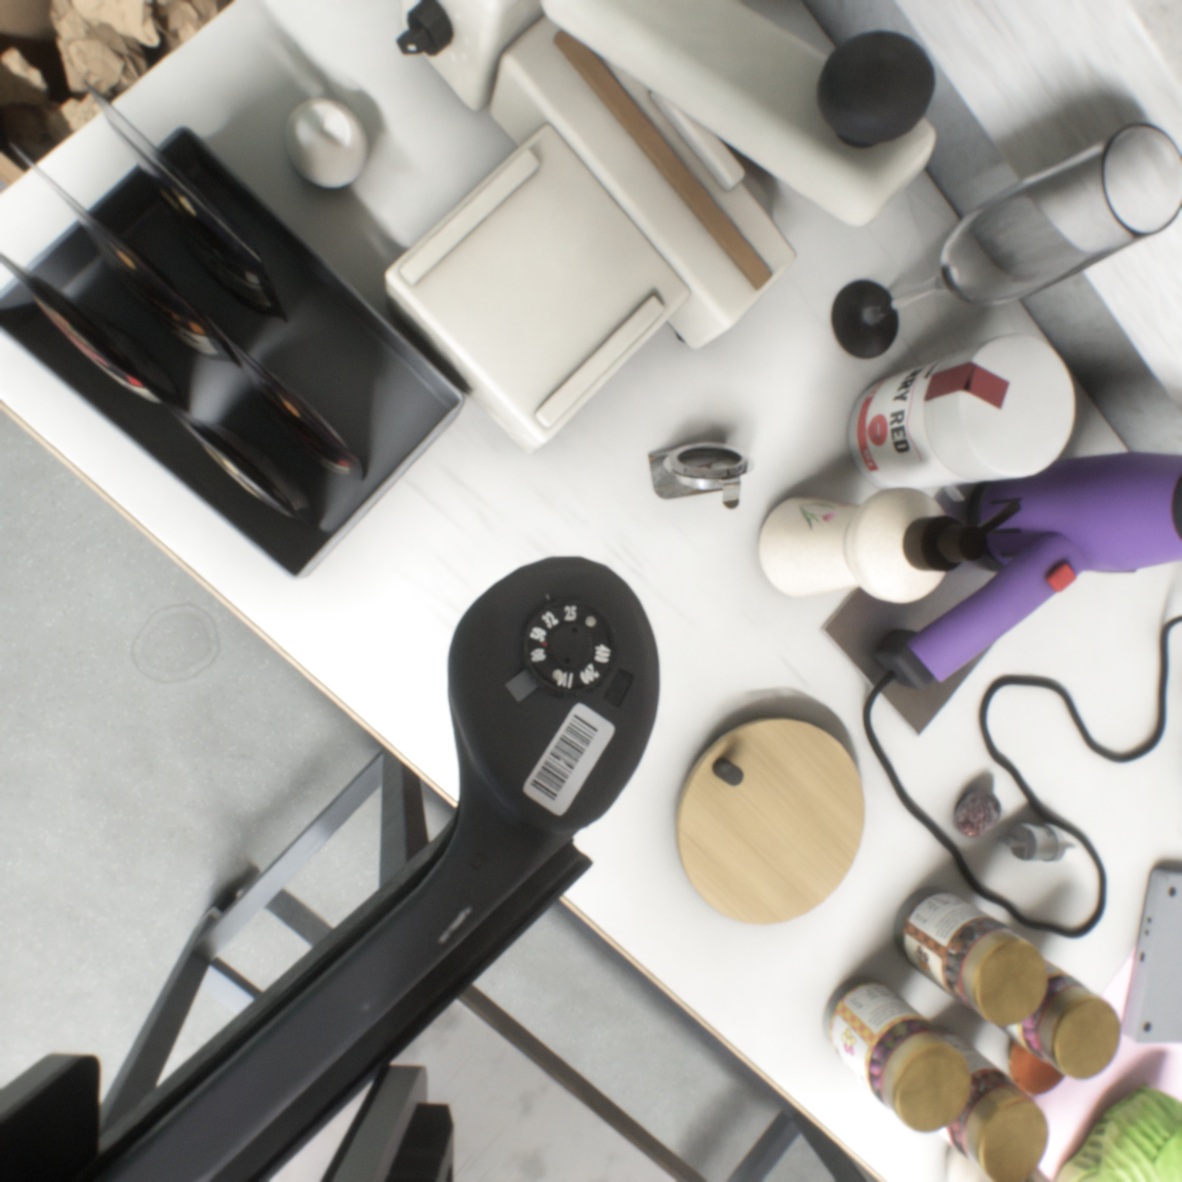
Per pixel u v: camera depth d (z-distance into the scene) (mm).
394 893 134
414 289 420
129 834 1265
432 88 477
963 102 515
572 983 1477
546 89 429
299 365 460
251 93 450
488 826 124
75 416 434
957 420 453
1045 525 521
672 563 532
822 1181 1643
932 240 574
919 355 576
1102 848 643
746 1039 563
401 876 157
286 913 1335
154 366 417
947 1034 593
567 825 120
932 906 571
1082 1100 649
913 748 590
